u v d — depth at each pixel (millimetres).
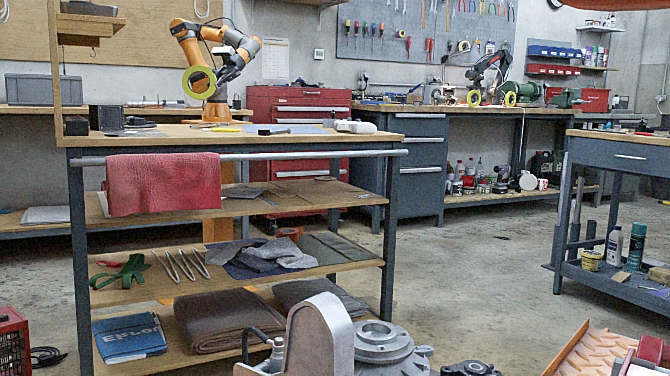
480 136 4789
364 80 4047
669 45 5390
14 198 3132
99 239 3315
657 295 2257
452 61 4472
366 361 857
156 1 3297
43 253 3011
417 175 3693
